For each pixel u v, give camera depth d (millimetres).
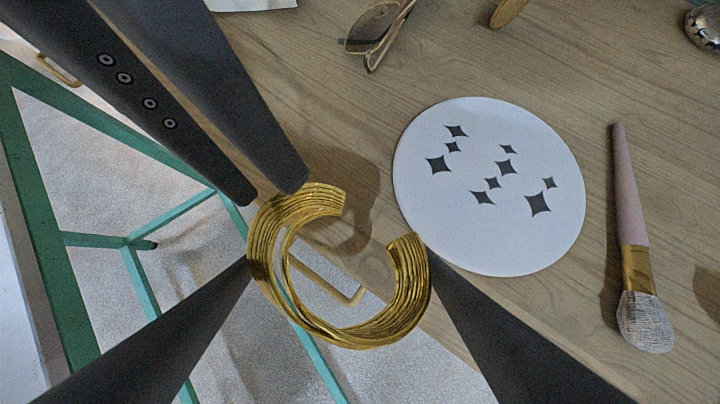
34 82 351
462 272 166
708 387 147
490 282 164
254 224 93
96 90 83
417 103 209
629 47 233
